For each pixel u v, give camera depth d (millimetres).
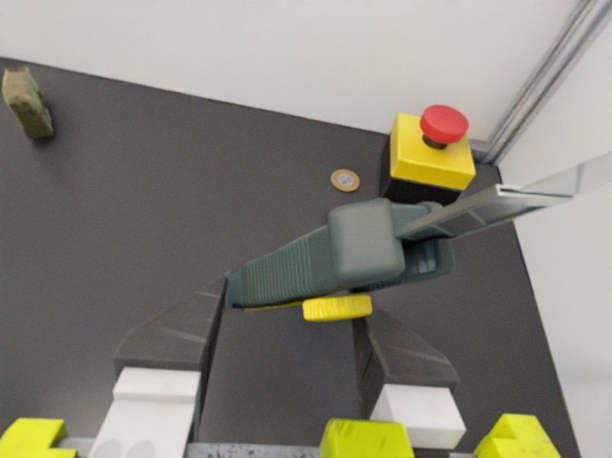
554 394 252
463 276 302
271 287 147
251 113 396
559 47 299
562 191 70
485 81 344
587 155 272
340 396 232
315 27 326
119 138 345
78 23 354
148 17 340
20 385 212
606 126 260
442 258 98
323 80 366
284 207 321
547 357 268
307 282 122
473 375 252
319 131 393
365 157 377
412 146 313
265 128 384
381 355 126
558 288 275
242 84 382
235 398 223
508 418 115
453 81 349
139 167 326
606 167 59
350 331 259
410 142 316
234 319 253
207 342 118
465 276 303
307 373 237
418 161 302
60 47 377
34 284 249
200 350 113
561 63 308
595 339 235
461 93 357
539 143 333
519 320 284
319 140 384
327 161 366
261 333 249
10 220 276
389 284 119
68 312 240
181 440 96
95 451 91
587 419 230
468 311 283
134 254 273
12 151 317
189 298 143
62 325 235
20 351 222
